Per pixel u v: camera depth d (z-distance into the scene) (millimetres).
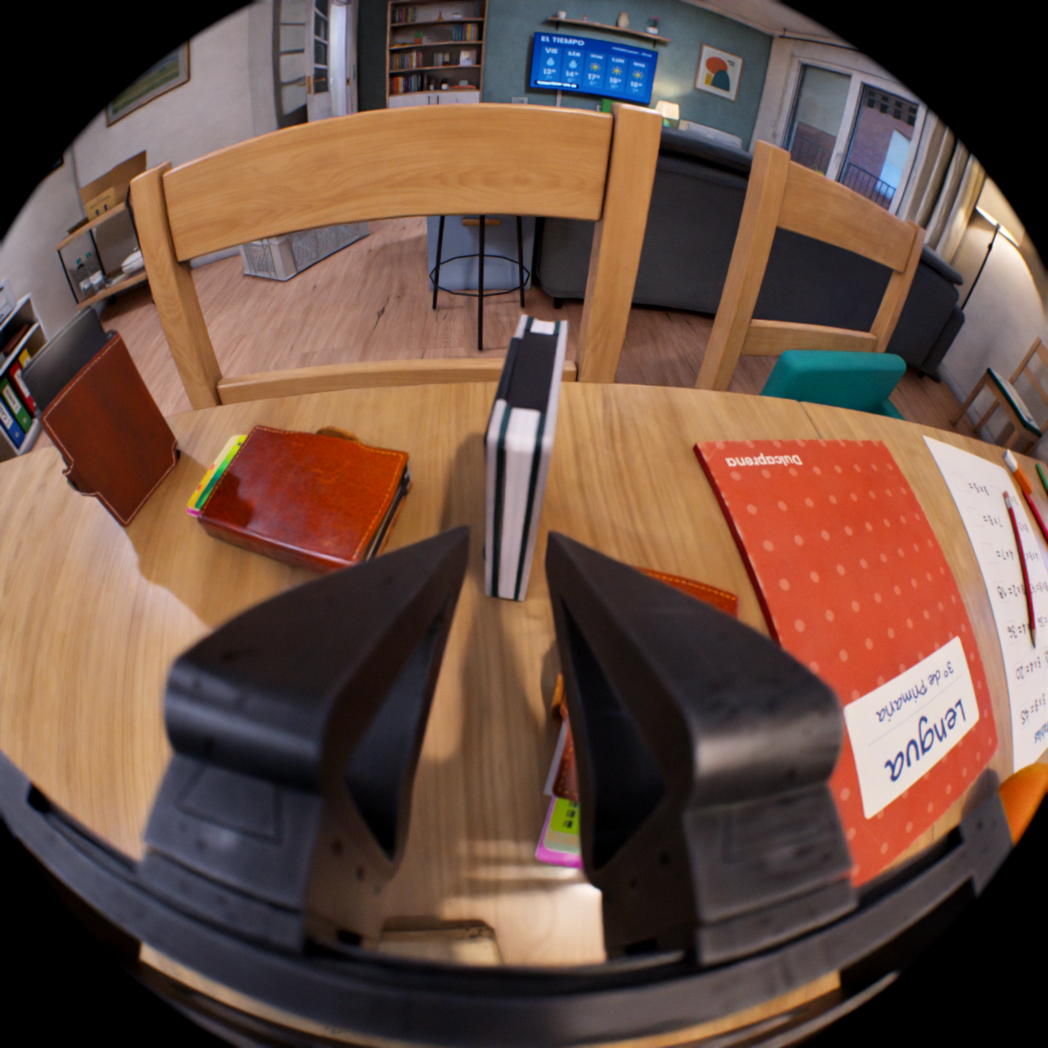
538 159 231
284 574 173
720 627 56
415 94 2685
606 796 65
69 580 156
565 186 248
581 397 238
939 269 1155
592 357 358
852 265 1276
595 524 195
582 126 209
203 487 180
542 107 198
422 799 133
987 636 169
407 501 196
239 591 167
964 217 1126
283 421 218
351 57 2132
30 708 113
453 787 136
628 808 65
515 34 2285
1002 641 165
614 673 59
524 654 163
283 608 52
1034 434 1073
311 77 1340
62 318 1408
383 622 54
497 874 120
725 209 1175
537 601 175
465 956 91
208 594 164
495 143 220
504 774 140
